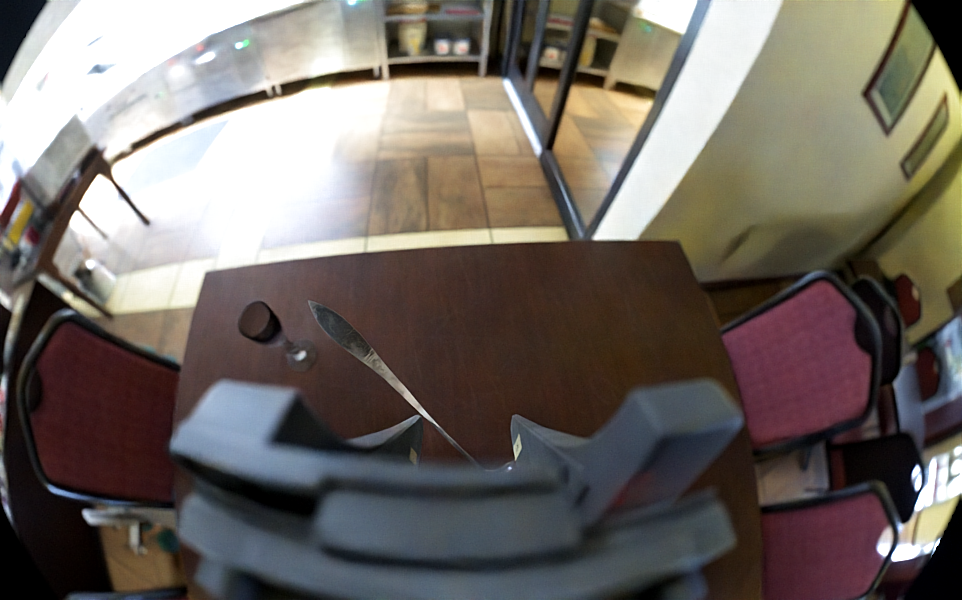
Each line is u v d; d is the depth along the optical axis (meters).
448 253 0.476
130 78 1.124
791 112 0.437
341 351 0.387
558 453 0.076
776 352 0.520
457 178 1.640
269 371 0.361
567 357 0.409
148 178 1.593
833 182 0.647
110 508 0.334
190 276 1.210
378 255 0.465
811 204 0.785
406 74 2.348
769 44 0.300
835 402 0.339
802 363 0.445
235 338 0.375
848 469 0.451
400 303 0.429
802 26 0.221
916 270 0.626
